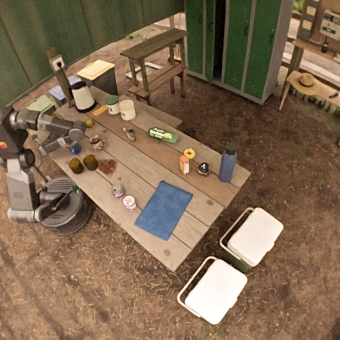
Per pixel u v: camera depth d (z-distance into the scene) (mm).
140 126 1594
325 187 2009
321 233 1748
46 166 2430
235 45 2352
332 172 2099
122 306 1562
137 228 1160
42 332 1421
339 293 1421
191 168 1354
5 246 1875
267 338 1328
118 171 1380
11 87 1542
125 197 1194
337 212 1840
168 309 1534
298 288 1513
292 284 1540
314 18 1717
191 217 1175
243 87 2703
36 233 1953
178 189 1256
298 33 2030
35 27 1415
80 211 1827
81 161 1451
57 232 1836
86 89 1636
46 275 1714
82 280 1689
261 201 1994
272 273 1615
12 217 1370
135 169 1380
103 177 1375
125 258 1790
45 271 1735
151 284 1656
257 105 2761
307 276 1556
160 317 1501
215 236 1847
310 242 1716
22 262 1780
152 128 1478
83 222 1905
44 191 1918
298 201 1955
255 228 1510
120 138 1541
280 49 2230
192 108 2789
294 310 1419
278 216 1894
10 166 1308
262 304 1486
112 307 1558
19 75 1543
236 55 2441
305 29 1825
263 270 1639
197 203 1219
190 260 1748
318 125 2506
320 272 1555
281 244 1745
